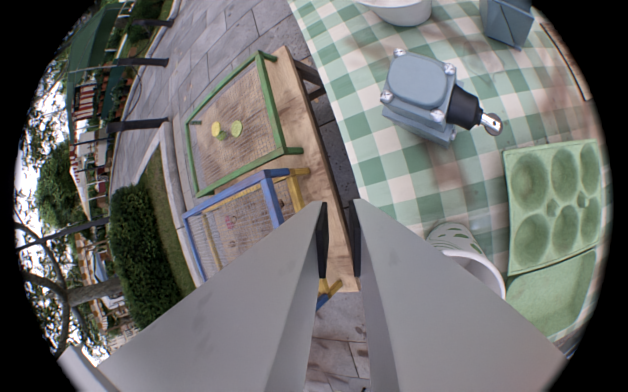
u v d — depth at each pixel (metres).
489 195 0.158
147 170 2.312
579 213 0.068
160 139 1.911
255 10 1.105
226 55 1.325
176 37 1.852
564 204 0.084
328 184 0.549
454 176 0.176
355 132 0.222
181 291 2.242
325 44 0.215
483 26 0.107
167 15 1.918
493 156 0.149
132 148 3.311
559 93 0.072
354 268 0.066
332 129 1.011
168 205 1.971
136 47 3.360
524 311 0.132
